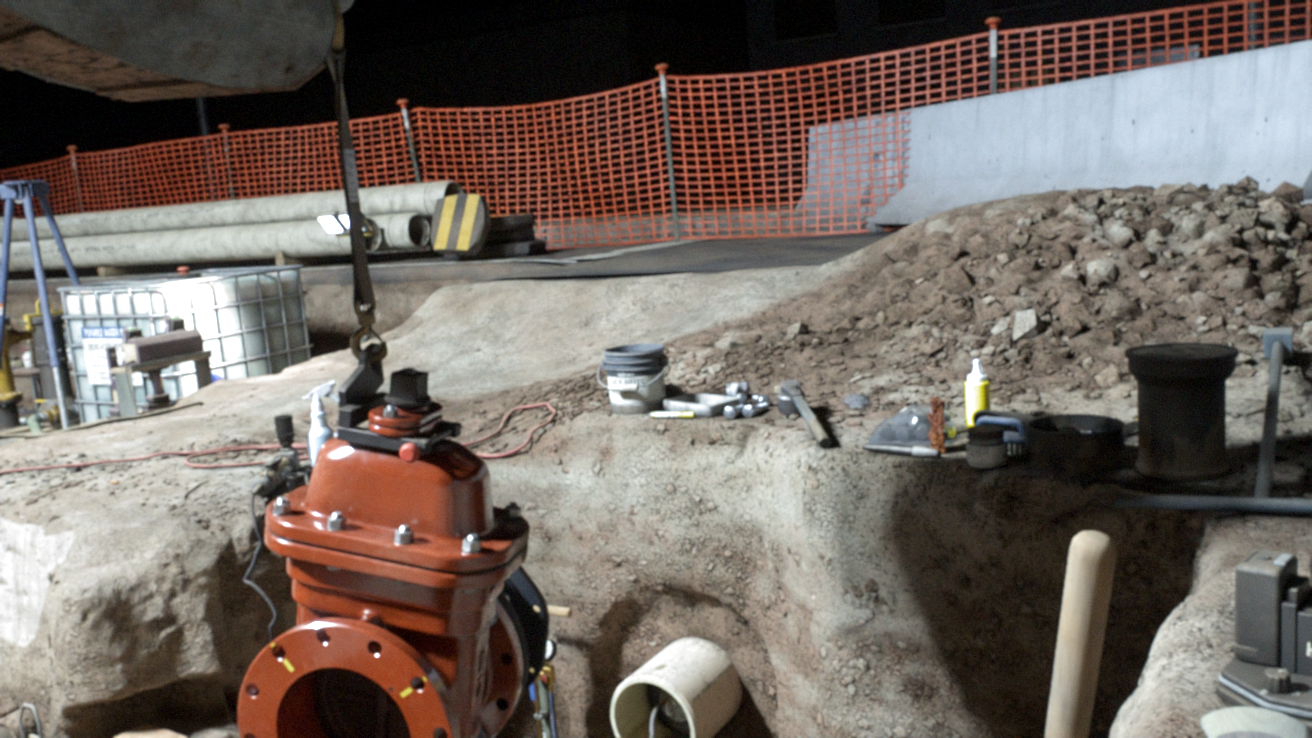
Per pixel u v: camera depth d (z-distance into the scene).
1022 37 7.154
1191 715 1.258
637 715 3.356
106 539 3.030
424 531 1.917
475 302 5.926
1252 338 3.093
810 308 4.549
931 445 2.709
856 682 2.781
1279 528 1.846
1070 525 2.341
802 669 2.954
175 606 3.002
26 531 3.209
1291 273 3.537
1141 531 2.255
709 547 3.243
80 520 3.129
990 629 2.520
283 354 7.542
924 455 2.642
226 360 7.119
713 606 3.364
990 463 2.502
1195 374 2.256
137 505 3.211
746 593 3.197
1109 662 2.330
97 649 2.889
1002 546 2.456
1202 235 3.685
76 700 2.923
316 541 1.907
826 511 2.767
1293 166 4.673
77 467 3.739
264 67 1.591
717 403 3.431
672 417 3.314
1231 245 3.574
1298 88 4.657
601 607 3.476
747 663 3.350
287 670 1.931
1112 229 3.797
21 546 3.215
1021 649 2.472
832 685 2.828
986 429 2.520
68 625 2.879
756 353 3.843
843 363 3.632
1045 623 2.413
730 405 3.335
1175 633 1.502
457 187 8.998
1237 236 3.576
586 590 3.495
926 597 2.631
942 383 3.316
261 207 9.796
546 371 5.089
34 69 1.915
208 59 1.544
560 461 3.499
